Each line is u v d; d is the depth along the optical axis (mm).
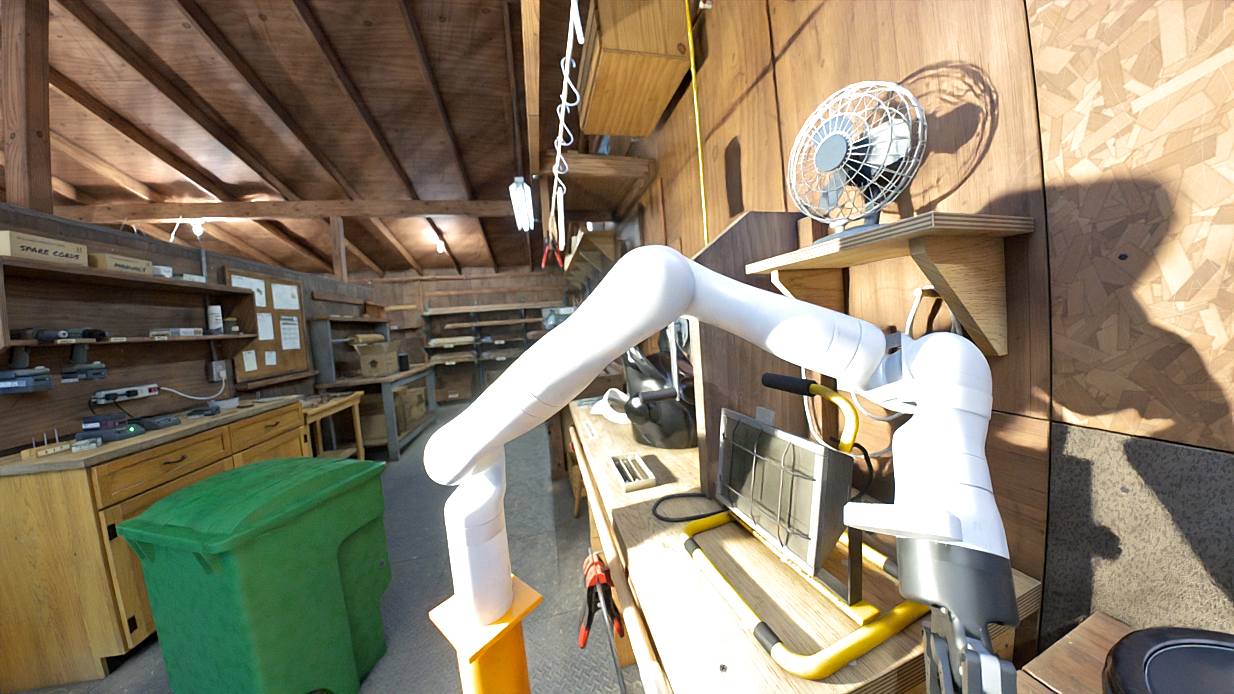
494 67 2588
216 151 2876
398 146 3200
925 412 290
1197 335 268
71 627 1035
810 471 462
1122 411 317
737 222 667
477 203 3976
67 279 1284
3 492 985
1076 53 324
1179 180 270
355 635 1103
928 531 221
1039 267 376
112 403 1451
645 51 970
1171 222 277
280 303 2641
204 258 1979
